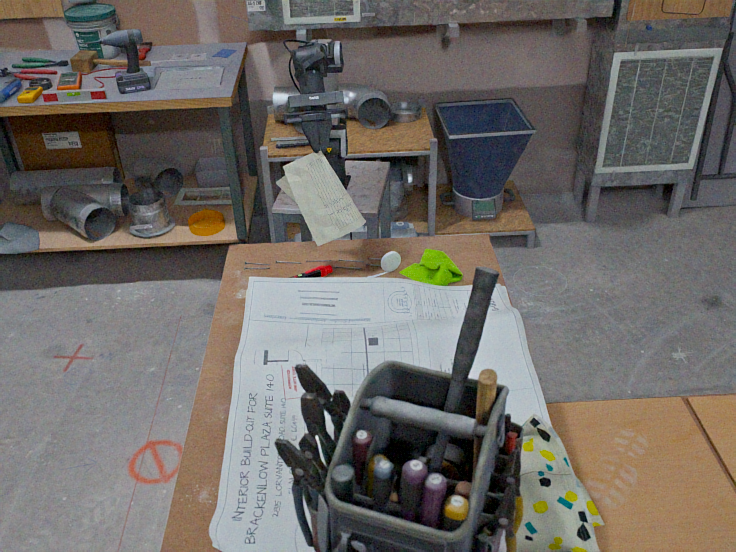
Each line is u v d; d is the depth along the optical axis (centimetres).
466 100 337.2
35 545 213.1
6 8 311.7
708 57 309.3
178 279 324.0
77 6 308.0
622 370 267.5
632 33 301.4
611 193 377.8
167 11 317.0
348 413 104.5
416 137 314.4
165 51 316.2
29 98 268.3
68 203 308.3
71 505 224.5
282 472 129.3
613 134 329.4
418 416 103.4
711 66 311.2
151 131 347.9
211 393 147.8
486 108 339.1
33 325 299.5
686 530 176.7
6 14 313.1
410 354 150.9
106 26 300.7
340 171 215.8
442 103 336.2
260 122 347.9
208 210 319.9
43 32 319.6
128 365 277.4
